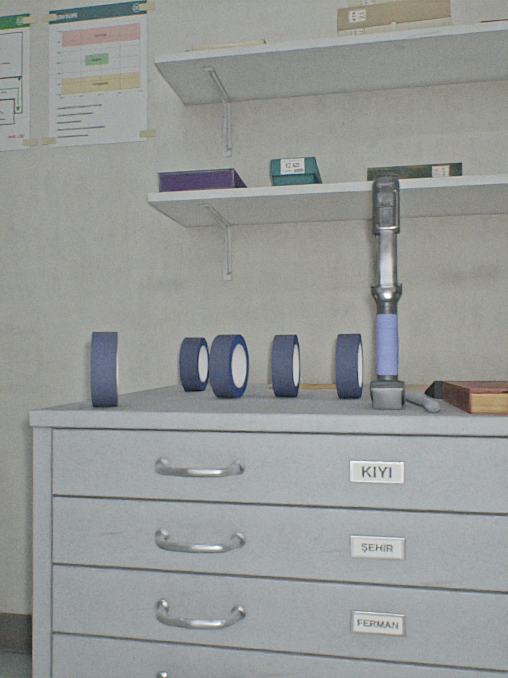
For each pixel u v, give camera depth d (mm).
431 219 1531
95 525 859
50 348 1715
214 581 826
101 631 855
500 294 1498
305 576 804
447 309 1520
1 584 1731
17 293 1736
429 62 1410
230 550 823
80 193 1705
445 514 774
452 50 1355
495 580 761
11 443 1732
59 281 1713
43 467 877
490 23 1273
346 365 1030
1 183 1750
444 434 772
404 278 1540
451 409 860
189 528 834
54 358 1712
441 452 775
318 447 804
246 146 1620
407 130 1545
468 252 1513
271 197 1329
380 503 788
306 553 804
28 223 1733
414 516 780
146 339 1663
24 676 1570
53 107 1723
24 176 1737
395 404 859
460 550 769
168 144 1660
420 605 777
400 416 782
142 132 1673
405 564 781
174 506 838
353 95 1571
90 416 859
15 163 1743
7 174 1747
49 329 1716
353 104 1570
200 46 1428
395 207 864
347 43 1327
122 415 850
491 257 1503
